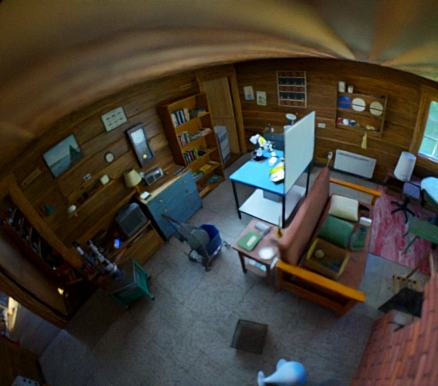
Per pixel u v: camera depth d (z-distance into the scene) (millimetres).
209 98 4042
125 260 2244
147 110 2263
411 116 2000
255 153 4627
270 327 1763
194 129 3116
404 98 1903
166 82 2307
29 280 1447
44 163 1295
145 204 2300
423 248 1957
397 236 2240
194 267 2471
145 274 2299
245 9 205
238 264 2424
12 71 61
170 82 2367
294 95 3085
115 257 2187
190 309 2024
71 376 1164
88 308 2029
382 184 3112
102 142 1890
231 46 679
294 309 1869
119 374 1361
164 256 2669
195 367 1498
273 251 1806
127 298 1948
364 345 1369
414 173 2511
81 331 1731
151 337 1762
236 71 3346
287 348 1560
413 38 195
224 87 3619
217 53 886
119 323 1885
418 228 1760
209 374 1436
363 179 3338
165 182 2610
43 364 1128
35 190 1278
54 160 1405
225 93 3718
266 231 1981
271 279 2196
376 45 420
